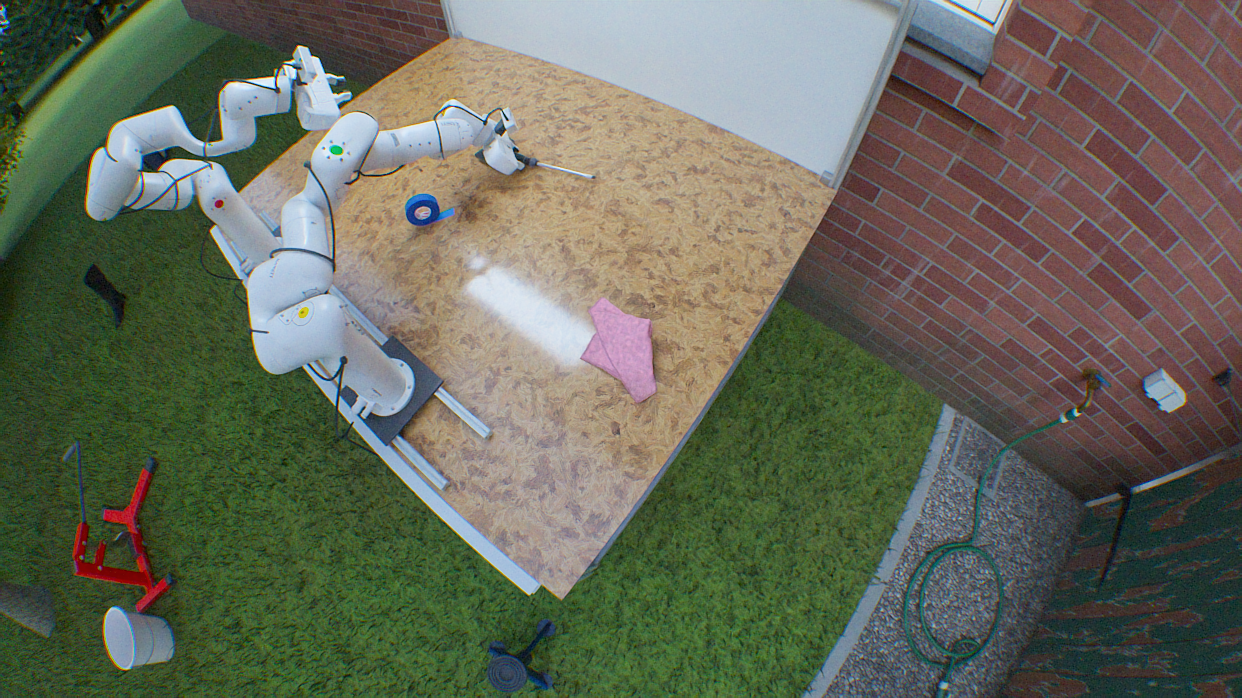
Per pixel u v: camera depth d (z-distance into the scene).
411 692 1.135
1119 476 1.116
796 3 0.864
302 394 1.659
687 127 1.299
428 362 0.938
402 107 1.410
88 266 2.167
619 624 1.291
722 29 1.037
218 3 3.663
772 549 1.387
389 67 2.454
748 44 1.028
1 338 1.819
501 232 1.107
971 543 1.339
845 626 1.235
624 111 1.341
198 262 2.084
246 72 3.252
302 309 0.608
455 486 0.811
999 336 1.239
